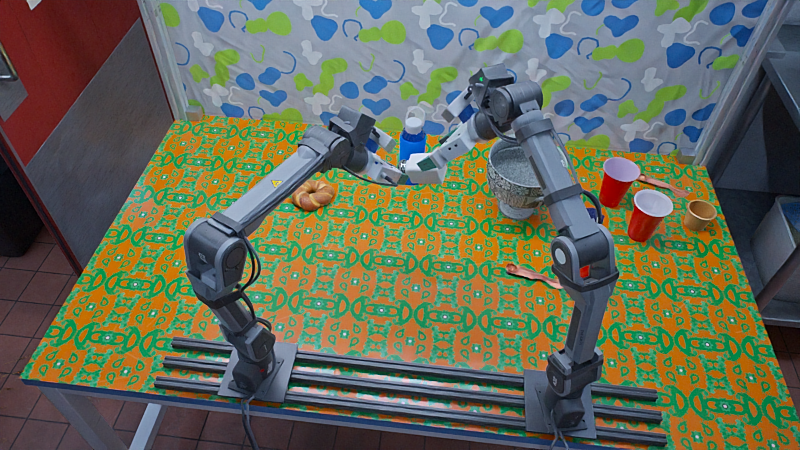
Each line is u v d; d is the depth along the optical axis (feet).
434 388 4.013
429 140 5.930
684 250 5.002
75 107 6.336
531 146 3.189
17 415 6.643
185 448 6.431
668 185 5.482
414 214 5.221
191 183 5.428
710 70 5.140
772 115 7.451
